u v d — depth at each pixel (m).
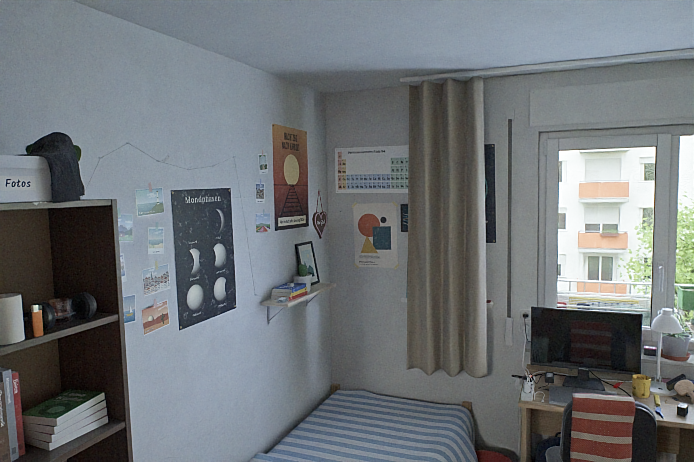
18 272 1.535
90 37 1.778
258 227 2.772
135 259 1.983
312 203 3.358
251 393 2.734
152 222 2.062
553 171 3.046
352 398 3.378
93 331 1.593
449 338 3.036
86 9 1.761
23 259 1.549
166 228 2.135
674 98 2.740
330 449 2.726
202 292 2.349
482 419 3.297
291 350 3.128
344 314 3.599
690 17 2.019
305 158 3.252
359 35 2.184
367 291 3.518
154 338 2.080
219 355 2.475
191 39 2.186
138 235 1.995
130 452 1.592
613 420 2.123
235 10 1.845
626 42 2.370
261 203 2.797
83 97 1.757
